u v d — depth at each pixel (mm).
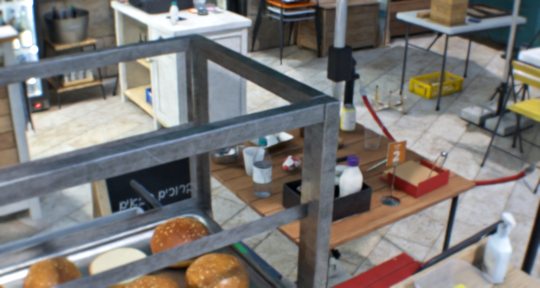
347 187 1950
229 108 4191
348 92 3033
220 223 3256
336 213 1946
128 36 4649
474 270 1467
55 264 884
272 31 6298
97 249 1022
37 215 3190
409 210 2032
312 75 5596
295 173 2253
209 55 959
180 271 987
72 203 3379
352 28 6211
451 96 5223
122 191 2408
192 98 1053
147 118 4550
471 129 4559
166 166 2505
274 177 2219
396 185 2166
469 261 1466
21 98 3015
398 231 3235
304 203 822
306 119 728
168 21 3890
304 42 6329
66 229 1529
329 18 5973
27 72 856
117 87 5168
